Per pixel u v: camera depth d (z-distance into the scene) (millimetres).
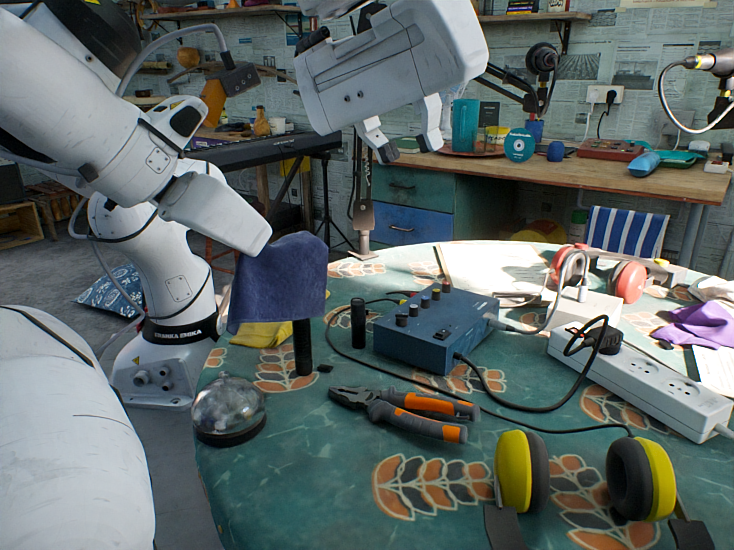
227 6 2933
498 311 830
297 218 3314
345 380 710
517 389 687
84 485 234
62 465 235
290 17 2969
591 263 1063
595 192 2311
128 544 247
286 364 748
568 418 632
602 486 533
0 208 3379
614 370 666
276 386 698
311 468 558
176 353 868
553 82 850
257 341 799
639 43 2041
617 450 495
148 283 829
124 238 724
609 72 2132
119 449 264
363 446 589
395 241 2216
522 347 785
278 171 3418
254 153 2112
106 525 237
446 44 391
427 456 574
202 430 583
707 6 1884
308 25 2914
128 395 900
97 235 738
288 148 2261
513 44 2314
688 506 509
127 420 303
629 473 467
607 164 1811
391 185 2092
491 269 1057
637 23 2024
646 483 458
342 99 492
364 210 1099
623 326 843
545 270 1053
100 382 319
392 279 1027
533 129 2227
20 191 3480
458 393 680
